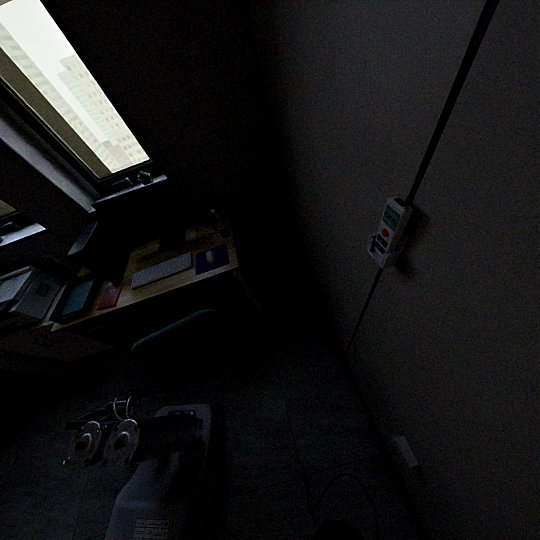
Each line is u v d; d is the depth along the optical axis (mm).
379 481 1023
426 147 273
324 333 1528
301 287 1819
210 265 1221
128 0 775
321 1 382
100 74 901
